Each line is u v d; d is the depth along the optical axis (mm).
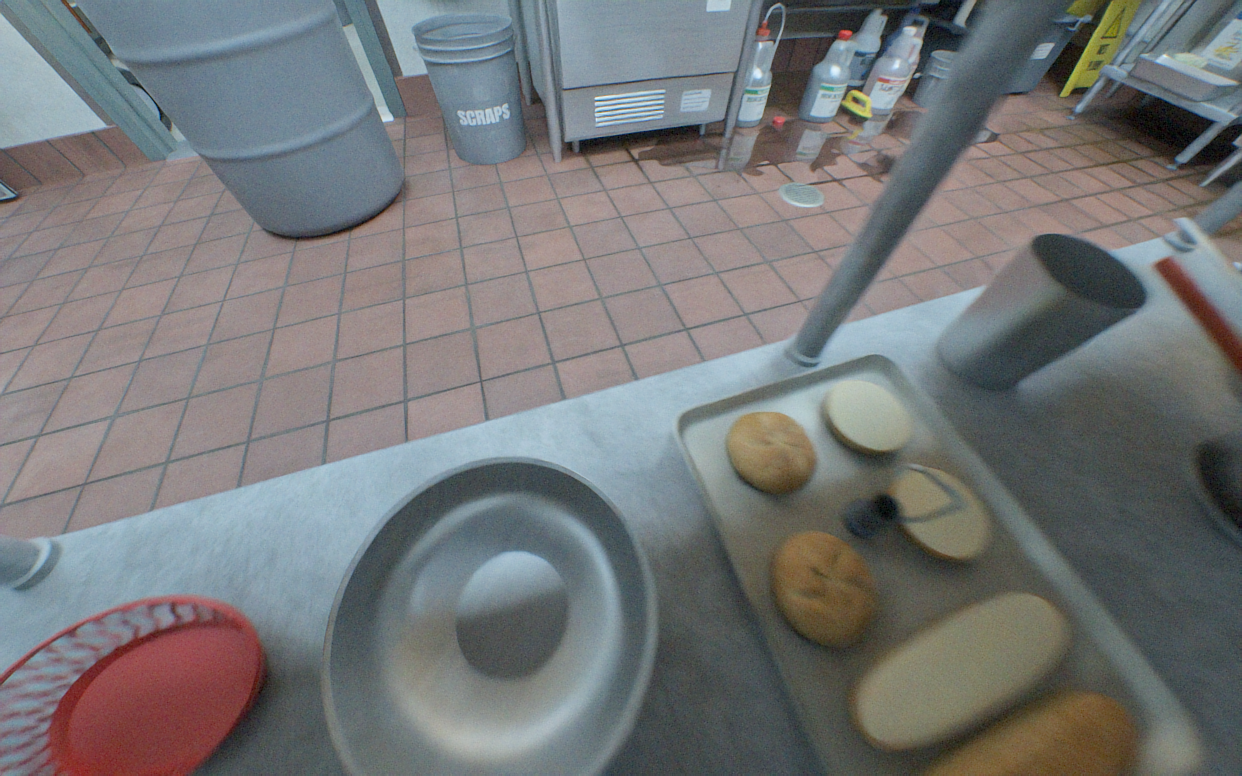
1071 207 1218
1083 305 366
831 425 453
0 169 1251
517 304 934
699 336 877
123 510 647
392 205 1185
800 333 503
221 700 313
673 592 369
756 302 940
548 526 391
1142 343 549
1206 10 1511
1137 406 484
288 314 921
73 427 741
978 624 328
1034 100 1781
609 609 345
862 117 1551
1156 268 463
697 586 372
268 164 891
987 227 1137
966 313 492
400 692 303
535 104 1622
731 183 1252
